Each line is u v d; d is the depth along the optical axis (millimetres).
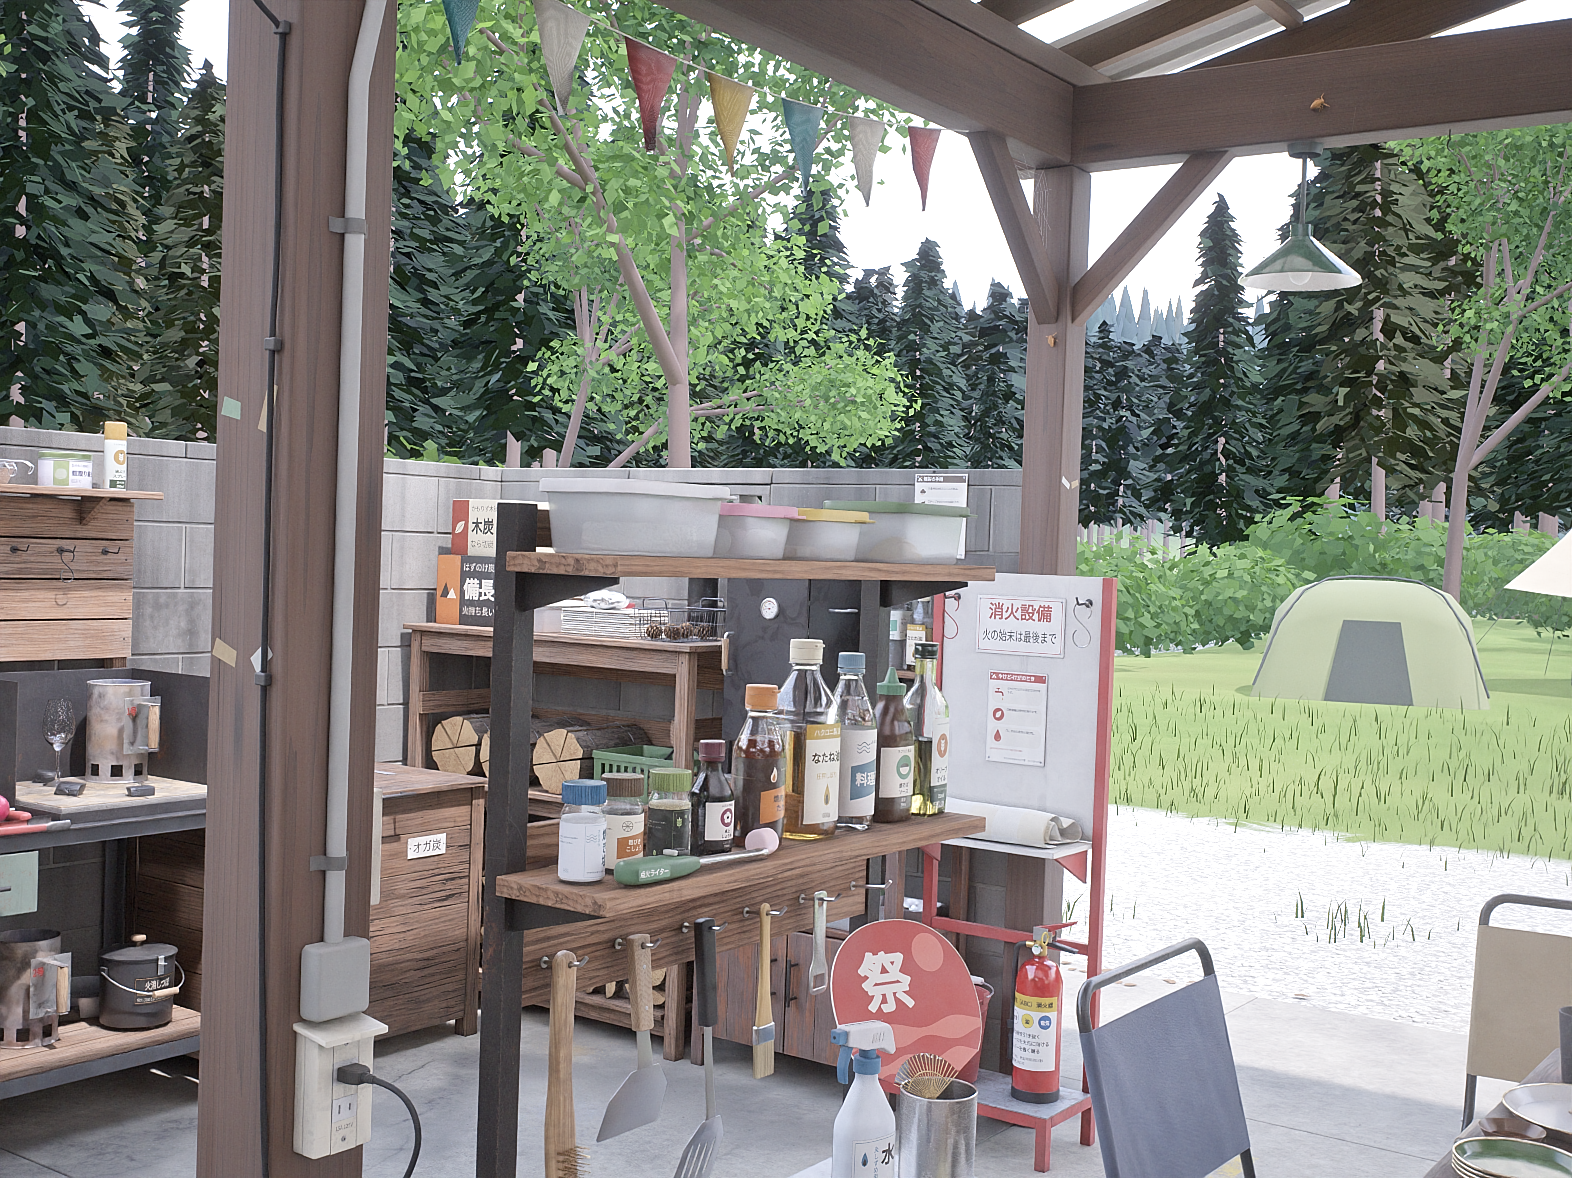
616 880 1718
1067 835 4609
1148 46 4635
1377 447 46812
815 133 3776
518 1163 4300
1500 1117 2635
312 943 1695
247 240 1686
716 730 5361
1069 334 4668
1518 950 3700
